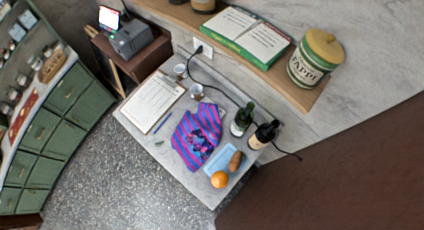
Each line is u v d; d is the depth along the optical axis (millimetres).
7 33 391
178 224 1641
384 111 342
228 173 840
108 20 731
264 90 738
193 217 1660
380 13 173
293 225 435
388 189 210
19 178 959
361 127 429
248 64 412
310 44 286
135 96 878
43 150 1147
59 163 1454
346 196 318
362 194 272
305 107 398
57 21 797
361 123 442
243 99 896
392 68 246
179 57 936
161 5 439
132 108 867
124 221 1609
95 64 1581
